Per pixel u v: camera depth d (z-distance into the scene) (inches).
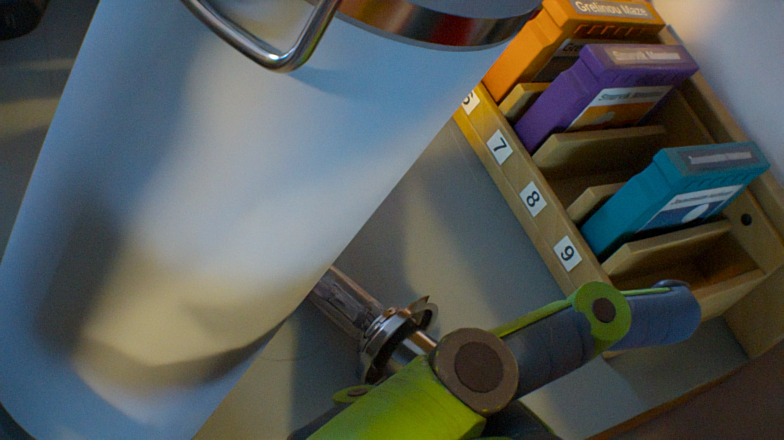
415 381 8.63
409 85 7.10
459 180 19.34
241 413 13.73
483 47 7.13
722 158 18.35
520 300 18.16
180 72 7.15
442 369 8.78
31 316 9.81
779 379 21.64
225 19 6.58
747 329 20.80
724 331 21.01
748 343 20.82
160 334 9.20
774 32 20.74
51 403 10.43
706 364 19.96
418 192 18.51
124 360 9.55
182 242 8.22
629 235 18.55
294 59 6.23
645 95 20.07
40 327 9.76
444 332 16.70
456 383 8.76
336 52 6.71
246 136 7.32
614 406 17.75
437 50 6.87
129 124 7.69
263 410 13.95
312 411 14.38
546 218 18.98
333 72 6.85
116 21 7.53
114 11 7.56
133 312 8.99
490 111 19.68
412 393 8.48
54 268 9.16
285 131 7.26
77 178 8.42
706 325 20.78
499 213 19.37
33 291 9.61
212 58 6.95
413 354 14.31
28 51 15.62
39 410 10.63
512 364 9.04
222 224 8.03
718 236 20.49
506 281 18.28
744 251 20.35
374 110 7.22
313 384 14.68
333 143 7.42
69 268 9.00
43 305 9.55
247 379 14.13
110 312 9.07
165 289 8.69
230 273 8.54
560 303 9.76
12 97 14.89
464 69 7.27
